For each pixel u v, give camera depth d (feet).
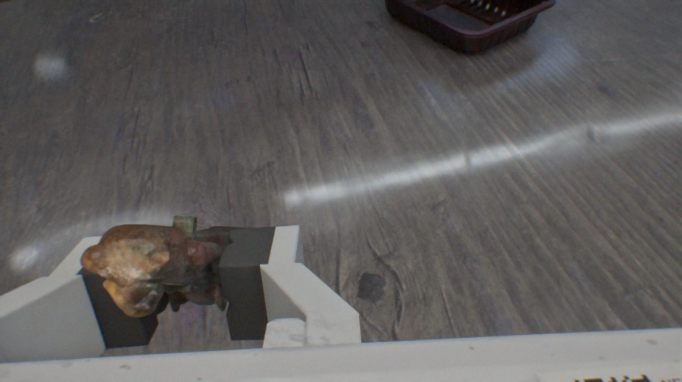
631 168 1.346
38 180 1.482
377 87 1.717
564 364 0.171
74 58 2.018
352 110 1.630
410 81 1.730
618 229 1.200
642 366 0.167
